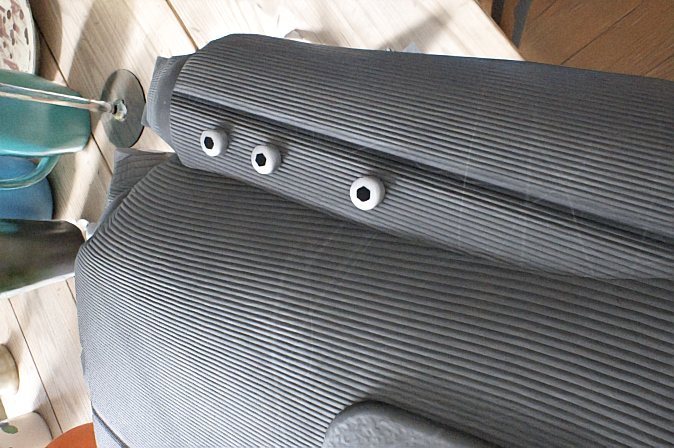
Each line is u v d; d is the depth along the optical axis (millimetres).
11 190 396
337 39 240
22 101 331
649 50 735
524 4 229
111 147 376
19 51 435
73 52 392
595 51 777
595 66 780
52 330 483
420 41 214
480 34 198
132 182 55
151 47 330
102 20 361
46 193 425
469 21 200
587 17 778
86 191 407
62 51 402
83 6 374
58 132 359
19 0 401
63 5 392
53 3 401
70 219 431
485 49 198
